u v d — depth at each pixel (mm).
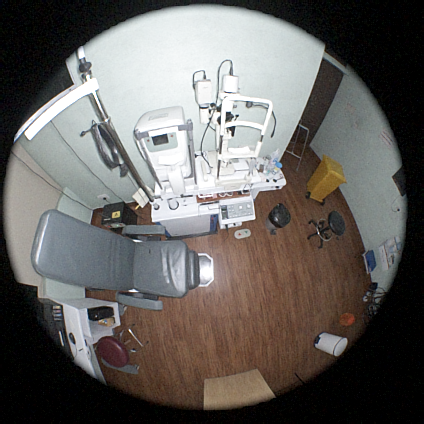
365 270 1136
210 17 235
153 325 1104
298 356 756
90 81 225
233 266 1455
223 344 1001
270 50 415
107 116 392
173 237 1595
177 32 316
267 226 1631
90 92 260
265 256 1494
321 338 769
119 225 1379
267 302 1223
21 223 463
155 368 785
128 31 224
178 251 1035
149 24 225
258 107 851
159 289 884
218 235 1639
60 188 1079
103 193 1464
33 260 223
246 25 272
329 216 1220
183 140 589
